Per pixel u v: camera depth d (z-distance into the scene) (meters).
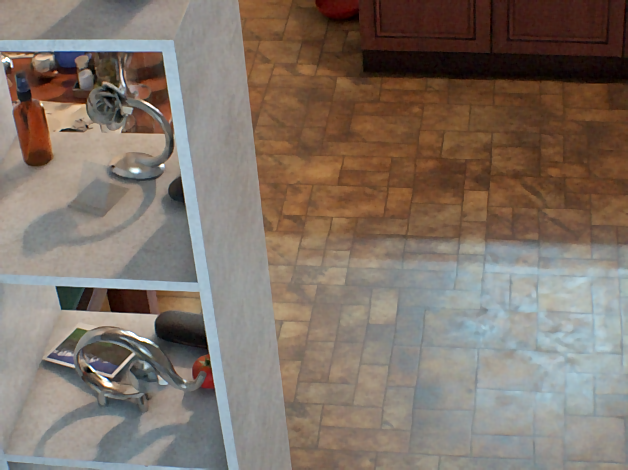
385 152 3.964
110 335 2.059
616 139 3.947
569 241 3.607
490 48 4.142
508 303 3.437
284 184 3.877
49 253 1.859
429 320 3.408
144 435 2.094
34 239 1.885
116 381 2.189
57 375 2.207
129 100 1.914
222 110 1.826
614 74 4.181
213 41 1.756
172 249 1.849
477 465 3.033
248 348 2.065
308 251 3.643
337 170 3.912
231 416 1.956
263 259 2.161
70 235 1.887
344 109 4.148
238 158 1.942
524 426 3.113
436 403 3.189
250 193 2.038
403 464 3.051
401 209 3.756
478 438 3.095
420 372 3.271
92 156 2.029
